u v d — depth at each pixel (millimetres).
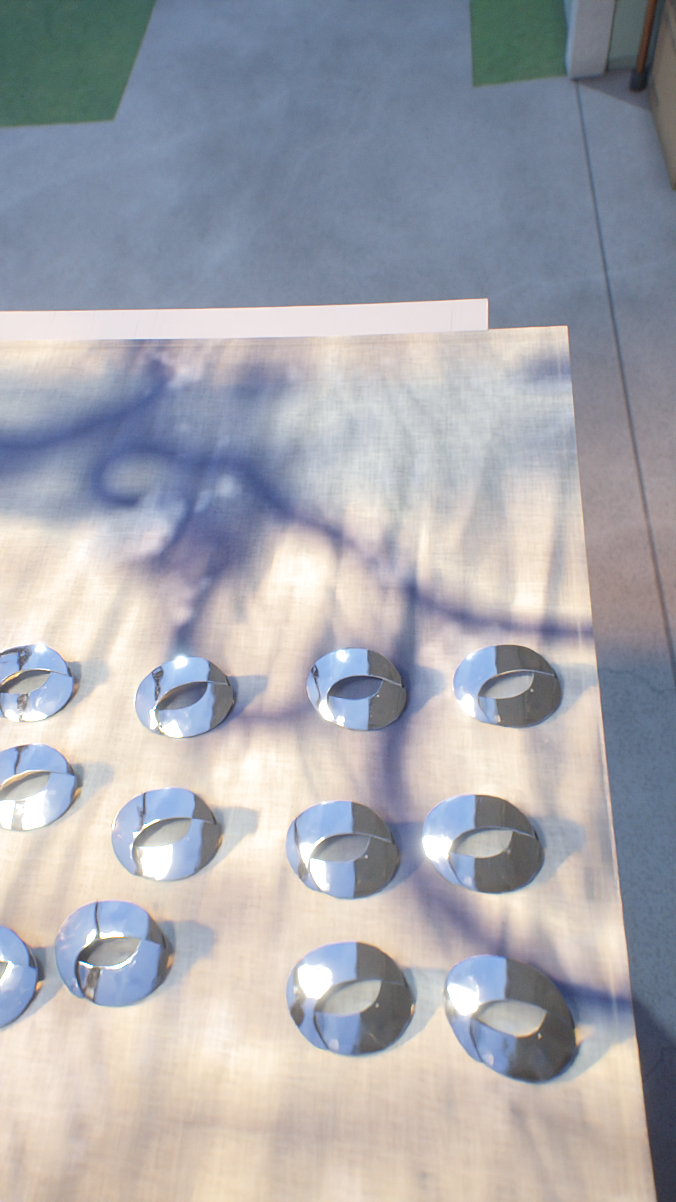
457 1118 296
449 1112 297
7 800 384
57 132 2203
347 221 1840
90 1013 330
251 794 369
